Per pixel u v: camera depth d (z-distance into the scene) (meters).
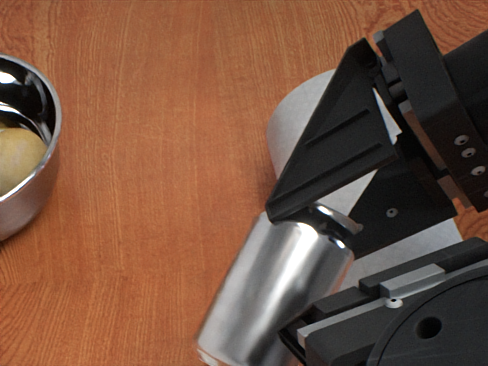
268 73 0.826
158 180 0.771
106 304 0.700
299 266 0.394
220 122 0.800
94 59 0.887
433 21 0.824
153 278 0.707
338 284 0.408
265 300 0.397
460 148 0.363
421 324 0.182
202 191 0.754
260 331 0.396
